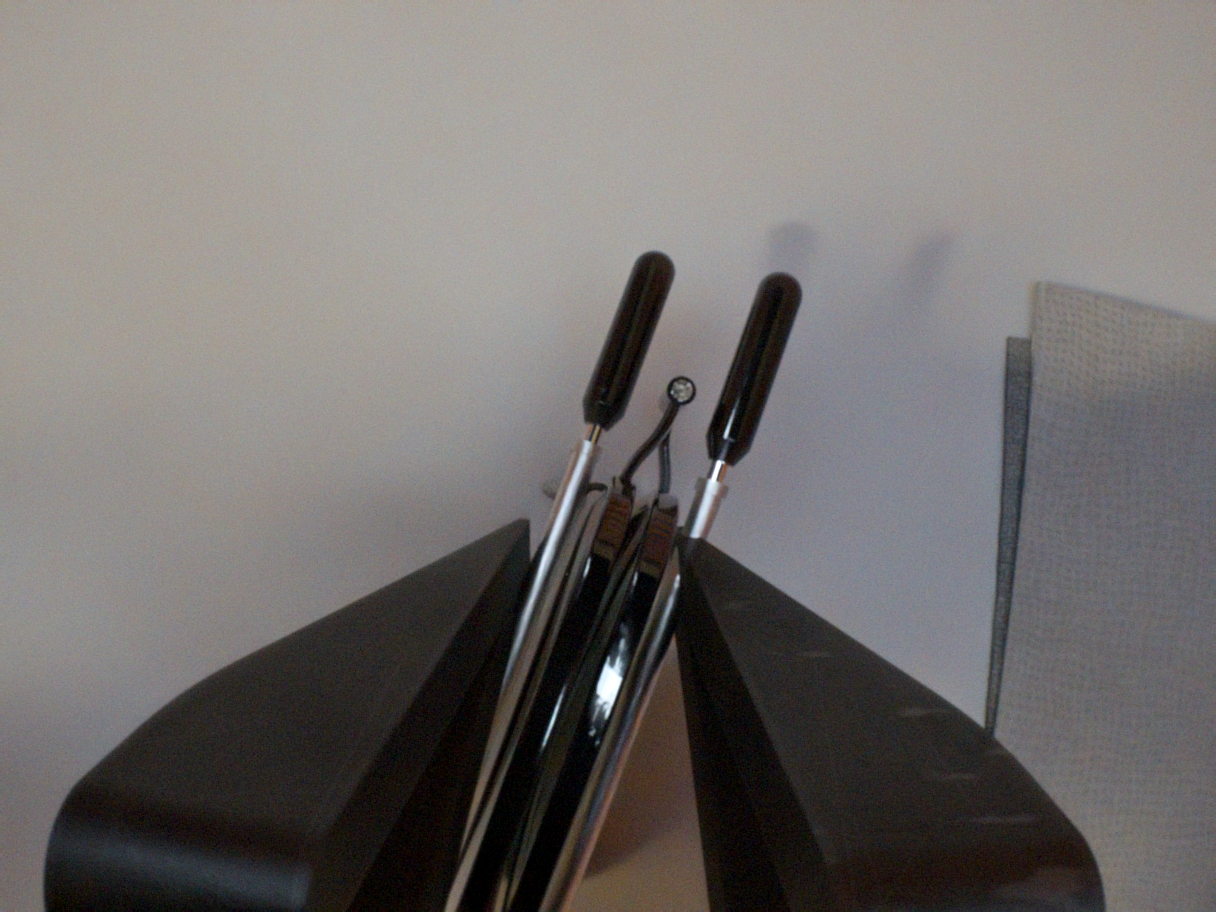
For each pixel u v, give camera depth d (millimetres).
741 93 173
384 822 75
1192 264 177
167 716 73
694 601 114
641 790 154
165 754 68
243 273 160
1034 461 164
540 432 161
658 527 118
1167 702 161
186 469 155
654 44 173
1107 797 157
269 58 166
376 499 157
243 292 160
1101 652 161
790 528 162
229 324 159
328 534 155
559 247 166
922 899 59
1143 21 185
